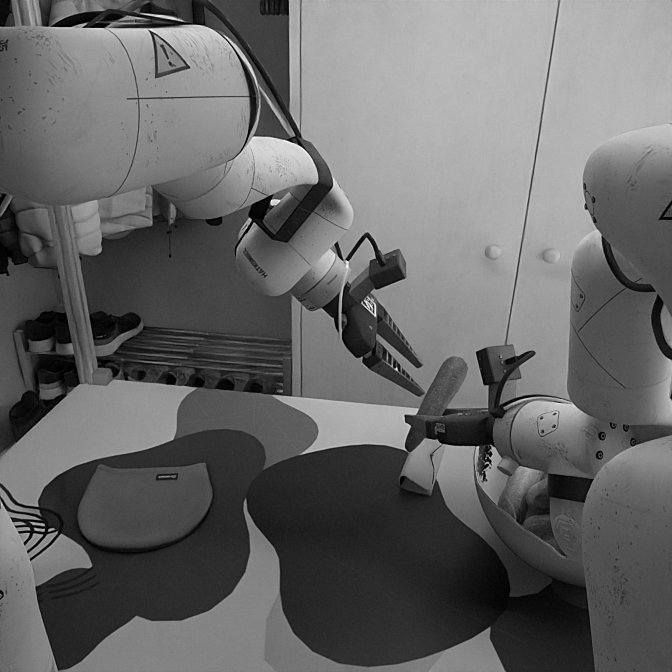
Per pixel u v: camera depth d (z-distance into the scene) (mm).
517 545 695
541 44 1179
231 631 672
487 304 1432
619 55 1166
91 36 276
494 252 1335
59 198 286
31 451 970
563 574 670
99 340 1951
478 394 1541
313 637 668
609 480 295
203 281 2126
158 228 2065
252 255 604
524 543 680
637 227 321
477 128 1266
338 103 1287
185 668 628
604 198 344
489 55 1202
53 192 280
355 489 906
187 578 740
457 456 988
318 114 1303
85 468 934
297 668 632
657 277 324
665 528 261
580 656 651
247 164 485
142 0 388
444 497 893
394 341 820
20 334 1991
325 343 1545
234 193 484
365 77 1256
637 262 338
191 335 2231
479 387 1532
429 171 1320
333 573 754
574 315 486
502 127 1257
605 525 292
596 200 355
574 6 1142
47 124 260
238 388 2097
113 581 732
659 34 1139
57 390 2077
